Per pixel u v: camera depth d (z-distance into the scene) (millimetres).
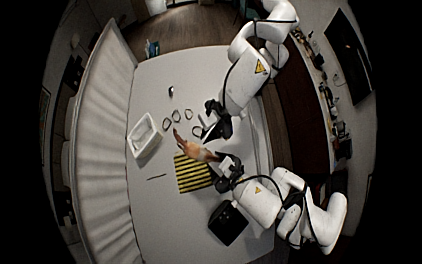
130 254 390
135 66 869
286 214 366
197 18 2114
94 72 357
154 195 648
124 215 519
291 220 320
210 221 496
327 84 792
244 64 192
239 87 212
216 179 324
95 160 362
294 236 240
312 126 906
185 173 692
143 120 639
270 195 198
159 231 582
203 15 2154
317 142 820
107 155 489
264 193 207
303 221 149
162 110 792
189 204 647
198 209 640
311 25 758
